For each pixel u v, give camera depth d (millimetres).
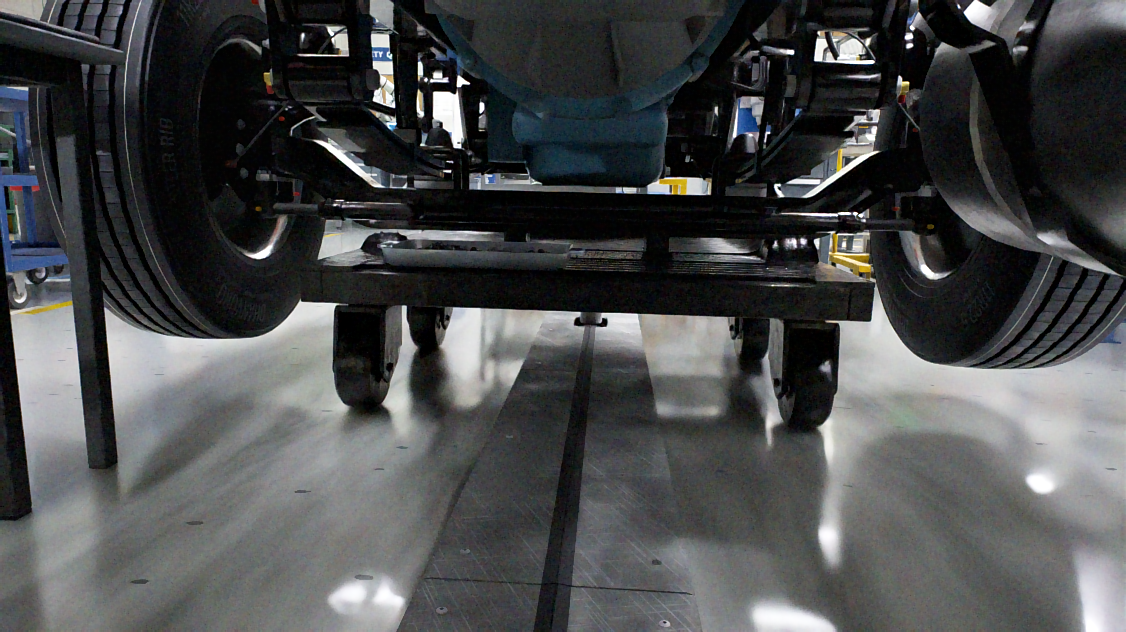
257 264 2032
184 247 1666
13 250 3560
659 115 1837
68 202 1353
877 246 2278
